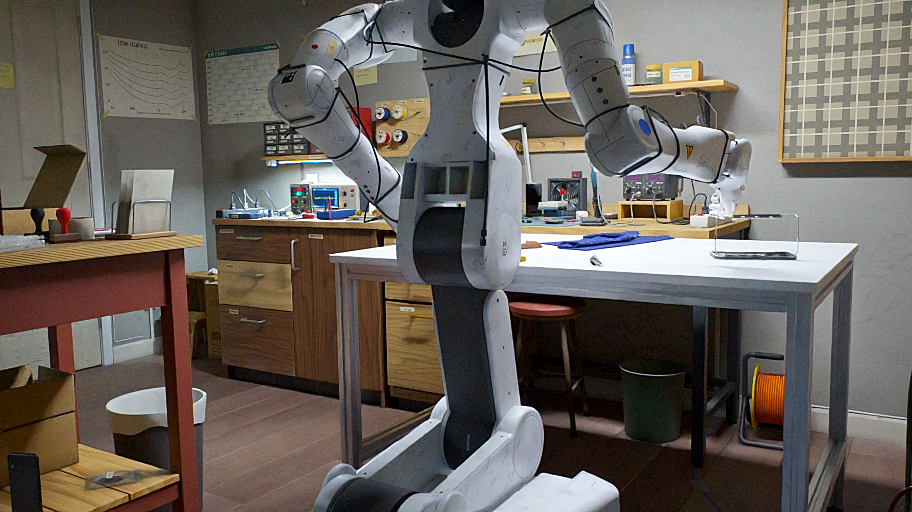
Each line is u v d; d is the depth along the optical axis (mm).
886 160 2592
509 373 1516
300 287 3402
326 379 3372
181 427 1807
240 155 4386
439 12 1478
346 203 3623
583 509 1394
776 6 2792
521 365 3311
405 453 1450
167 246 1717
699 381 2491
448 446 1535
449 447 1534
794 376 1474
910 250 2641
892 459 2568
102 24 3991
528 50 3336
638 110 1201
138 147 4201
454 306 1458
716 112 2943
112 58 4046
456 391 1525
